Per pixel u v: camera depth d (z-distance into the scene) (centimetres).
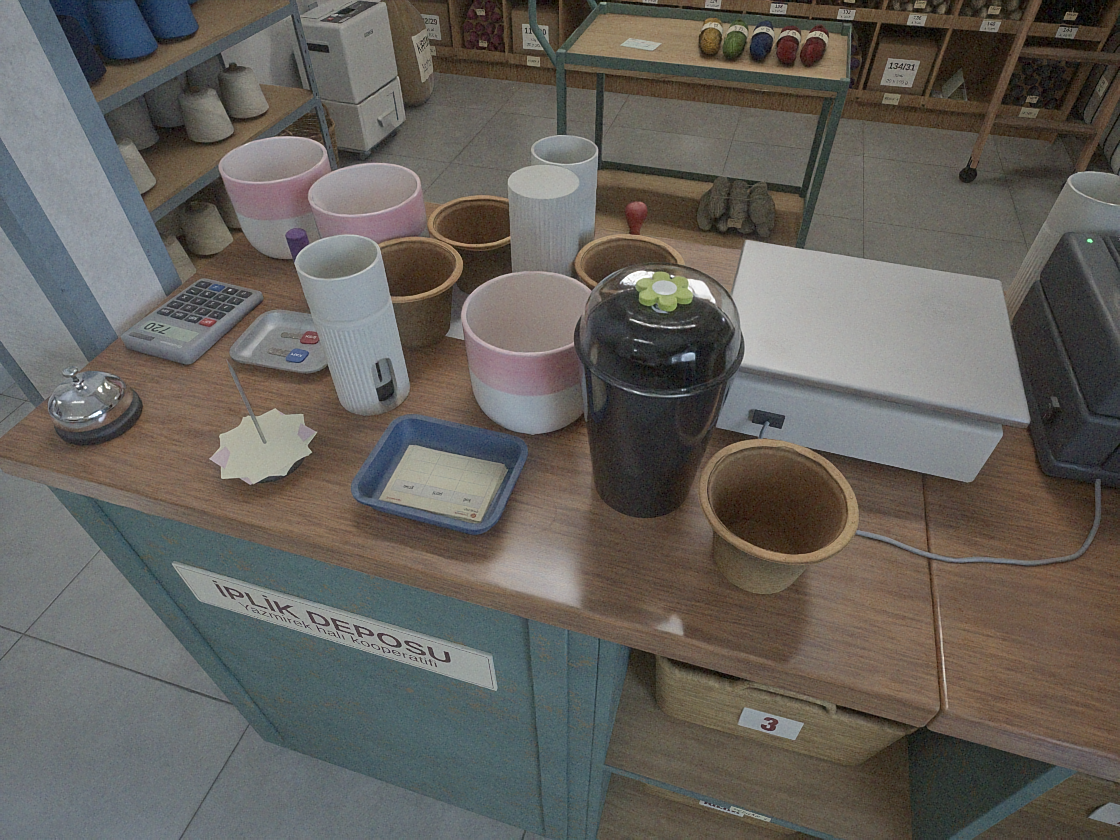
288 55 301.4
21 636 154.4
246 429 72.1
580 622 60.8
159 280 90.9
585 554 63.8
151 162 218.2
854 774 90.5
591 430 60.9
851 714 79.5
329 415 76.5
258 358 82.6
